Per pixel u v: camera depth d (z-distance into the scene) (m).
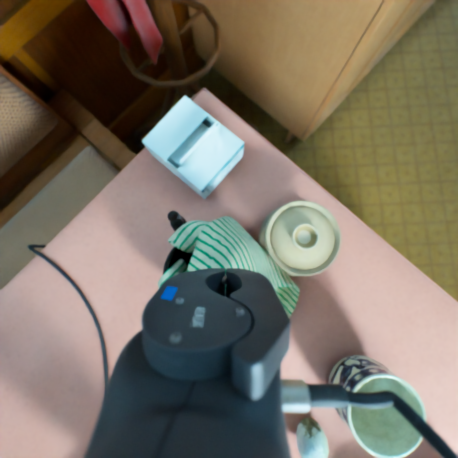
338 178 1.167
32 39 0.654
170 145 0.349
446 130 1.192
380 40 0.735
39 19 0.623
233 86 1.227
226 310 0.102
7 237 0.679
